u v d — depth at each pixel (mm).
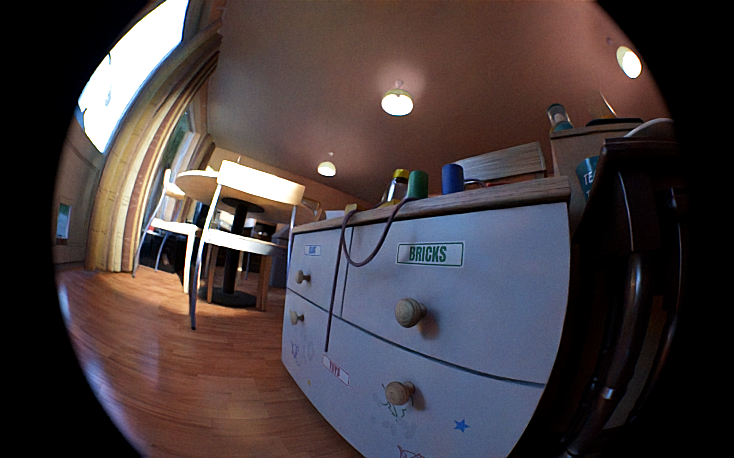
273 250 938
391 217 257
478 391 142
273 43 1196
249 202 1260
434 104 1962
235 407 274
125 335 213
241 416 253
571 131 286
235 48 1124
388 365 238
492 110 1787
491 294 168
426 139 2662
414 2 785
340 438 280
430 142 2713
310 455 206
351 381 281
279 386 440
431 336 205
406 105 1770
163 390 170
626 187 53
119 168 463
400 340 236
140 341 258
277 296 1764
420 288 235
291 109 2266
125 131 390
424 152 2999
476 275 186
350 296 334
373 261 310
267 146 3223
